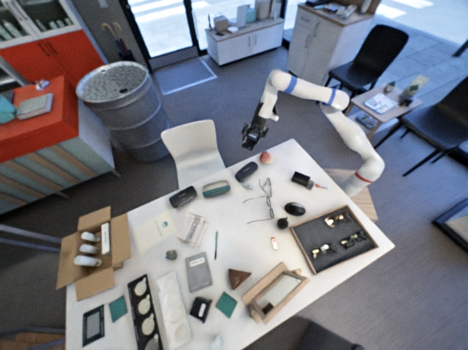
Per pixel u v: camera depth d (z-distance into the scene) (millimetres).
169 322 741
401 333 1236
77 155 1556
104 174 2115
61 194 1881
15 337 1355
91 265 843
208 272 838
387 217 1653
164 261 884
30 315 1423
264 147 2182
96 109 1508
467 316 1261
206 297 795
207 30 3029
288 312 750
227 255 881
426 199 1720
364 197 1170
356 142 885
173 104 2739
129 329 752
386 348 1202
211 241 920
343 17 1926
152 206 1045
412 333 1232
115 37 2486
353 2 2067
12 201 1587
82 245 852
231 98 2729
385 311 1302
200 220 972
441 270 1413
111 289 834
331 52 2127
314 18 2145
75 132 1387
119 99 1472
